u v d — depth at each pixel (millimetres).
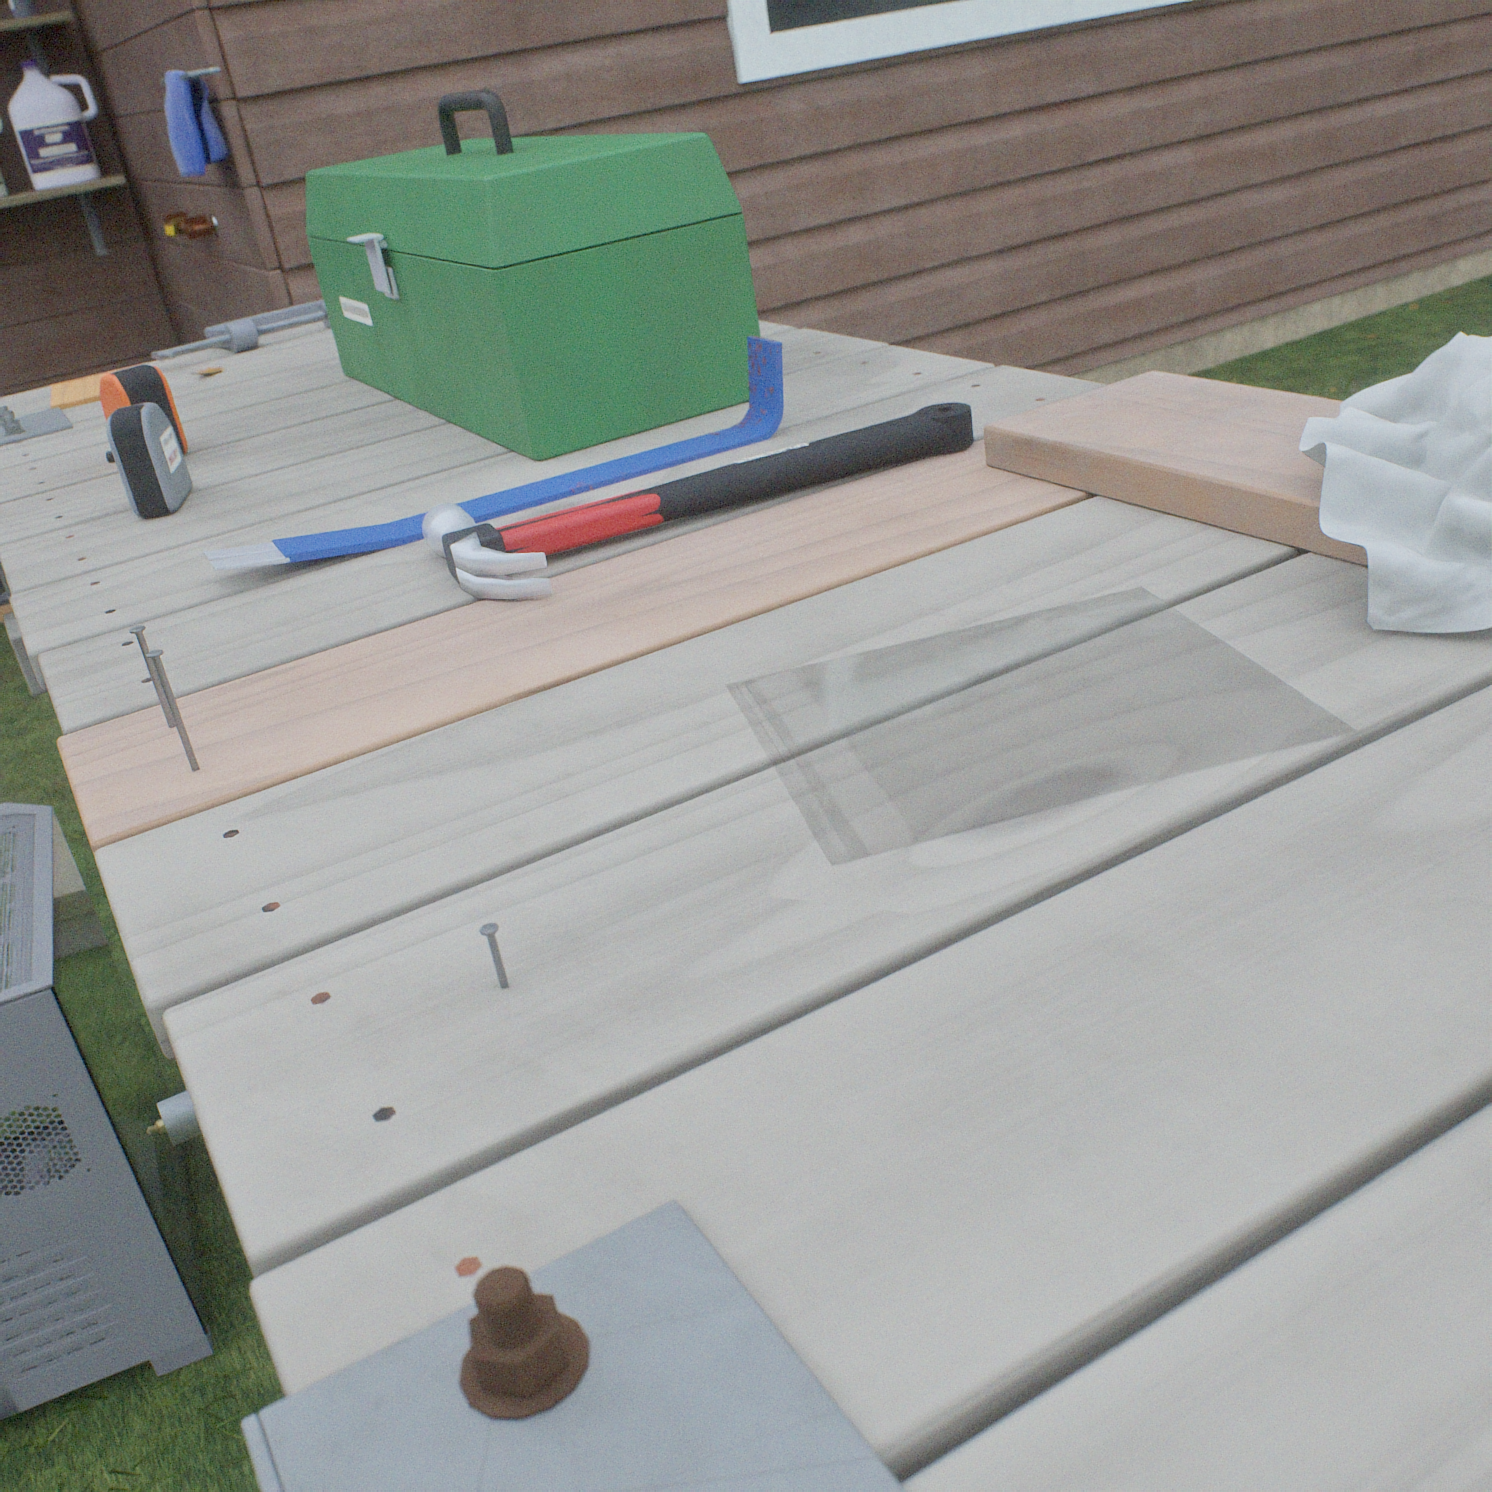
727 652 670
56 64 3751
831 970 441
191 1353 1388
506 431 1053
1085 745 542
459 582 799
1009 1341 313
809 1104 389
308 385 1409
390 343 1241
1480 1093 363
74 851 2412
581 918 488
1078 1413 295
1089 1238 335
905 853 494
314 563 889
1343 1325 303
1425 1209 327
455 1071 425
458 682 686
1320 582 641
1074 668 601
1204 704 557
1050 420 837
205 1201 1599
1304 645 589
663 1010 436
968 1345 313
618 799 559
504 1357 308
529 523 816
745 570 764
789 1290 334
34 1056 1221
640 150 993
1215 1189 342
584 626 727
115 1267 1322
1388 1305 306
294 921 514
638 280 1011
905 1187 357
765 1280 338
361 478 1056
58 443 1343
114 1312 1339
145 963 504
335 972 481
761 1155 375
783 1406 302
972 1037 404
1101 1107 372
